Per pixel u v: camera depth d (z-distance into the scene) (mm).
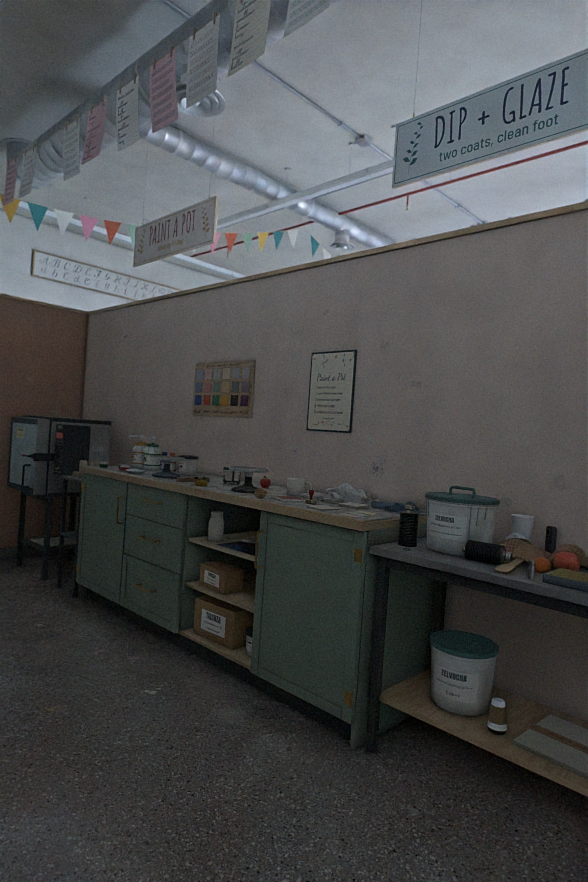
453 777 2057
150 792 1857
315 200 5827
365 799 1897
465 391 2527
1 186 6150
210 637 2909
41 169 4794
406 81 3886
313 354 3165
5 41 3755
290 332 3312
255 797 1868
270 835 1697
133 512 3358
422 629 2522
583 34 3338
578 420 2193
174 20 3453
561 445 2233
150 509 3230
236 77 3970
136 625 3383
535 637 2275
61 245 7374
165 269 8512
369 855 1643
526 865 1646
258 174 5193
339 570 2253
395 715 2402
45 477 4166
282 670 2452
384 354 2841
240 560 3297
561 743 1895
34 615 3434
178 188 5889
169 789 1879
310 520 2378
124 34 3608
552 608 1741
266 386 3438
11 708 2328
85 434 4162
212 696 2552
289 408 3294
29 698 2421
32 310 4772
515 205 5742
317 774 2018
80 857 1561
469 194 5563
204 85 2317
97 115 2964
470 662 2048
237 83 4038
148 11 3393
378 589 2186
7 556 4739
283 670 2447
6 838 1612
